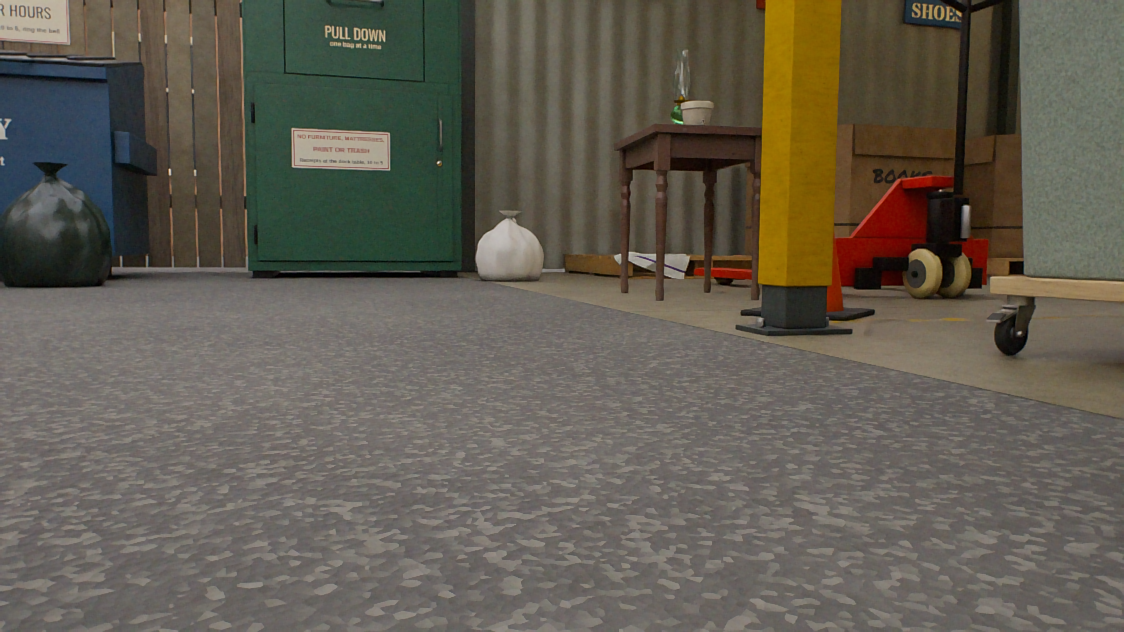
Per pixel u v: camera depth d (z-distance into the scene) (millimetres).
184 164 5190
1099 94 1251
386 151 4482
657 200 2763
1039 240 1363
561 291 3322
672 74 6075
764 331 1709
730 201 6266
